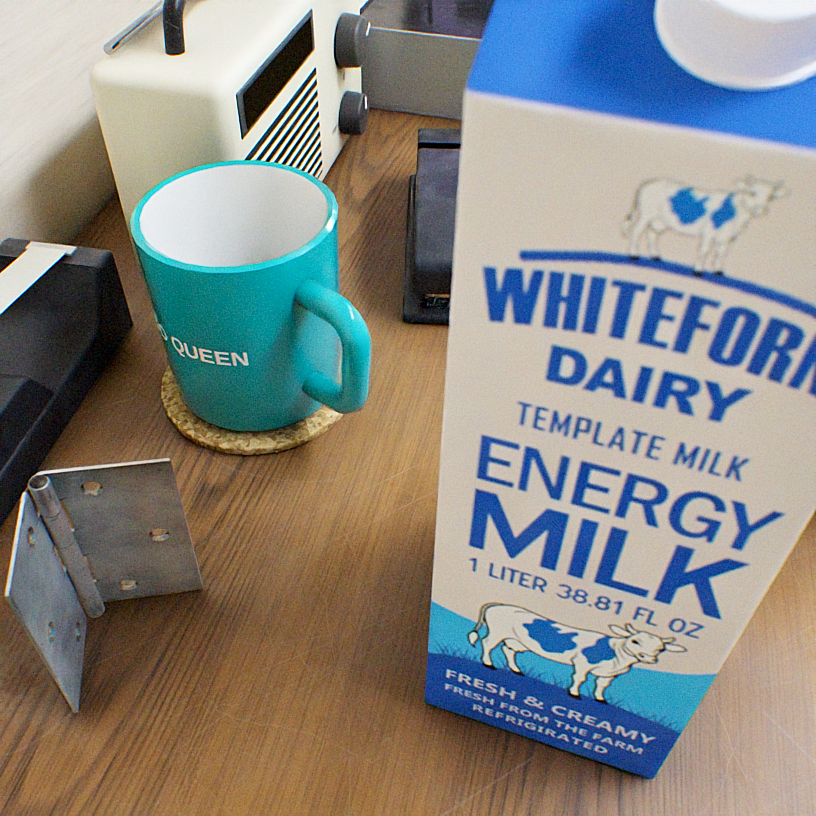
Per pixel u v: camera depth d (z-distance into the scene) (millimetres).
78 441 383
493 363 173
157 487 279
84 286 399
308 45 460
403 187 544
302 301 327
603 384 167
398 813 270
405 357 427
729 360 153
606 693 249
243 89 387
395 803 272
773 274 138
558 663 246
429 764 282
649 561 200
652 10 135
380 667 306
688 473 176
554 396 174
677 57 130
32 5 431
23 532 252
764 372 152
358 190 540
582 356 164
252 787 275
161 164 403
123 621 318
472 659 262
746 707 297
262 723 291
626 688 243
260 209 381
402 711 295
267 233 389
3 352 392
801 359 148
